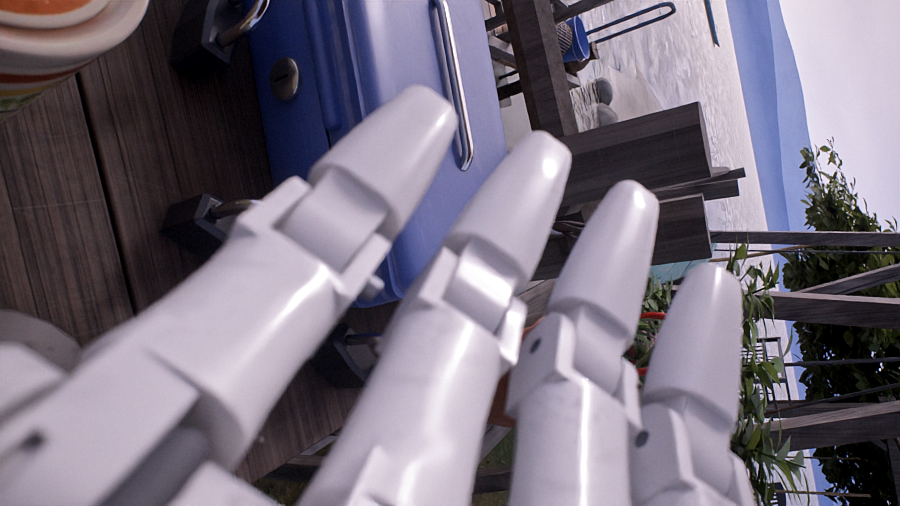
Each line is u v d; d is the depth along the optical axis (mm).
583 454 58
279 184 291
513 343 65
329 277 54
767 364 648
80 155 215
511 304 70
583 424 61
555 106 629
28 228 196
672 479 66
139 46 245
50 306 198
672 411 75
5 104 146
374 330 353
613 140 527
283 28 276
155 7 255
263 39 287
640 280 85
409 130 72
